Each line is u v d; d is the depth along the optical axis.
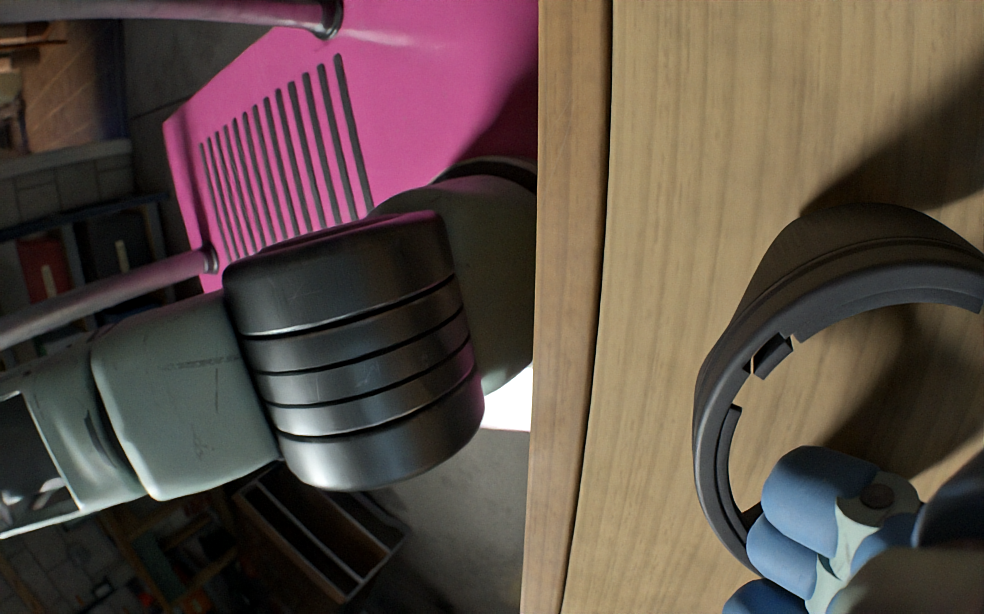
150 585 1.909
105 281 0.537
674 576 0.143
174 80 1.623
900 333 0.087
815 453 0.058
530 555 0.174
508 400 0.487
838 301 0.060
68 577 1.864
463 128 0.405
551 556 0.169
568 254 0.124
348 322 0.201
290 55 0.473
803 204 0.091
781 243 0.085
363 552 1.747
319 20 0.409
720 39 0.087
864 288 0.058
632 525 0.145
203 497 2.506
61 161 1.675
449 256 0.245
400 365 0.213
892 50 0.069
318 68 0.458
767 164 0.092
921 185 0.075
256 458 0.228
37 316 0.445
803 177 0.089
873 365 0.092
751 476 0.118
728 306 0.107
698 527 0.132
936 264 0.051
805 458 0.059
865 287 0.058
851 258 0.062
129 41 1.751
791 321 0.065
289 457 0.232
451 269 0.245
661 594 0.149
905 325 0.086
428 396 0.223
